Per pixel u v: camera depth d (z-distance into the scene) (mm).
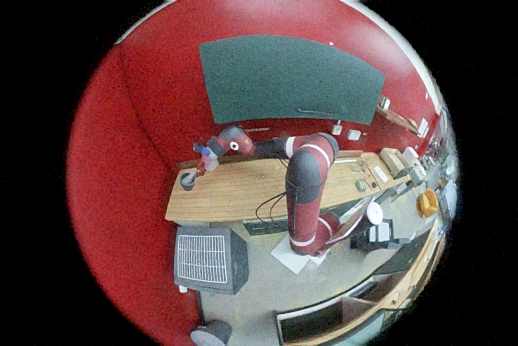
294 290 1005
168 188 1013
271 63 310
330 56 264
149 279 395
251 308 863
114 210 330
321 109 466
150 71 342
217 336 335
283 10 200
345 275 1002
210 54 251
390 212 1421
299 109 451
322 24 245
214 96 387
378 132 916
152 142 778
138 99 449
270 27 314
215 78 330
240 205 832
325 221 490
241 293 1005
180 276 534
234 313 797
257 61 301
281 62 307
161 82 445
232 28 300
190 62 417
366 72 275
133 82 323
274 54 282
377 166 1006
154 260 558
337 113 478
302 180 258
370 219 263
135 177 581
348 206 1015
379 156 1120
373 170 976
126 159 486
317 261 660
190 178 588
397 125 792
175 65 395
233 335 519
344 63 275
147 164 728
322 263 1189
